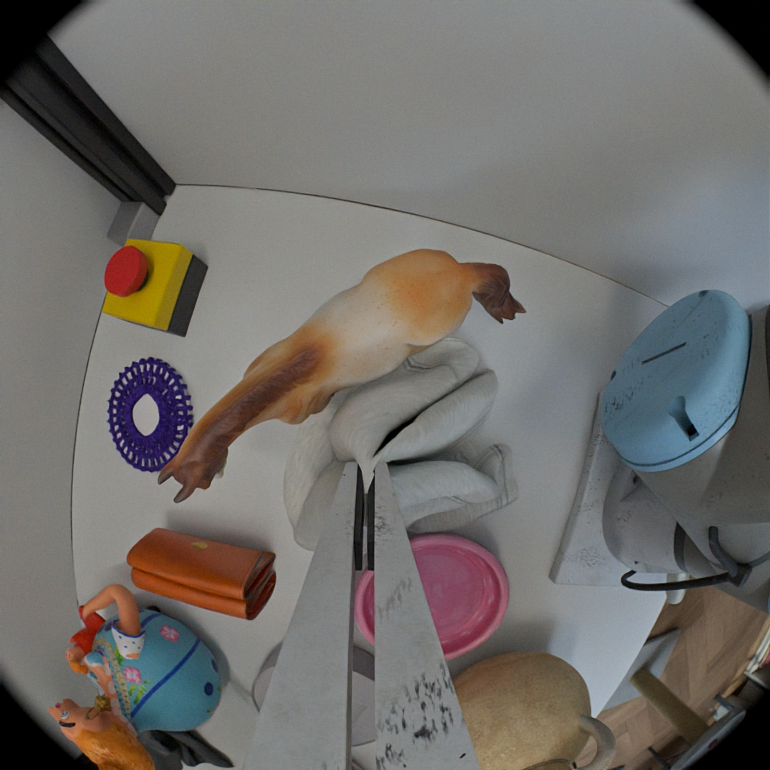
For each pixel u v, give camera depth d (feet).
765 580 0.303
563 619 0.921
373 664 0.861
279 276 0.991
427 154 0.713
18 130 0.347
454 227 1.002
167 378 0.937
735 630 3.109
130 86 0.487
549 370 0.974
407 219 1.003
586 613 0.921
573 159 0.574
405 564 0.287
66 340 0.844
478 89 0.478
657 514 0.695
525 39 0.334
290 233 1.000
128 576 0.924
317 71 0.499
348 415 0.512
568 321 0.984
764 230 0.421
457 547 0.898
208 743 0.863
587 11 0.231
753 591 0.332
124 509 0.942
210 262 0.994
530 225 0.880
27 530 0.687
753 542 0.304
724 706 2.456
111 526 0.937
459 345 0.894
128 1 0.219
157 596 0.921
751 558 0.314
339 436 0.492
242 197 1.009
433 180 0.811
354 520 0.332
